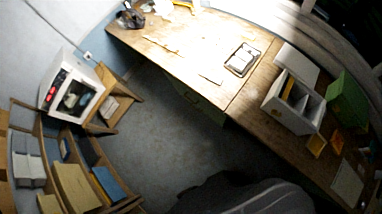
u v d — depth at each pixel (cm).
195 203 56.5
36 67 61.7
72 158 98.9
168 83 168.2
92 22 92.3
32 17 33.0
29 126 70.7
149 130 152.0
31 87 63.4
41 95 59.0
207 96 58.6
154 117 156.3
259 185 32.5
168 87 166.2
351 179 23.6
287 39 55.0
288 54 53.2
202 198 60.5
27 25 32.4
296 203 18.2
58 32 66.8
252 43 63.7
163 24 83.2
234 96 56.2
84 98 108.6
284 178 102.7
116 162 145.8
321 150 36.4
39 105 55.8
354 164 26.2
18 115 53.0
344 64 32.7
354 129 32.5
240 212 25.2
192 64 65.8
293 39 51.6
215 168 124.2
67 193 54.1
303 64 49.7
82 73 82.0
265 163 114.5
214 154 129.4
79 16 76.0
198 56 66.8
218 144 132.1
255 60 57.5
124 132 157.7
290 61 51.8
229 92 57.2
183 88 84.1
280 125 47.6
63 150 96.8
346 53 29.9
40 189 43.7
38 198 26.2
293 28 47.3
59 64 61.9
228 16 74.5
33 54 52.7
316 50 43.5
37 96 74.0
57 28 63.5
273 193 25.1
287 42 59.6
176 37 75.2
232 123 136.5
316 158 37.8
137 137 151.9
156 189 126.3
